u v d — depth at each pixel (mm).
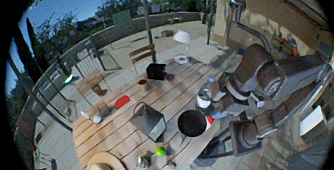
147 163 406
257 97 183
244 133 319
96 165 281
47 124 882
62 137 877
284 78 65
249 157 831
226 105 179
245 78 143
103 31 3907
